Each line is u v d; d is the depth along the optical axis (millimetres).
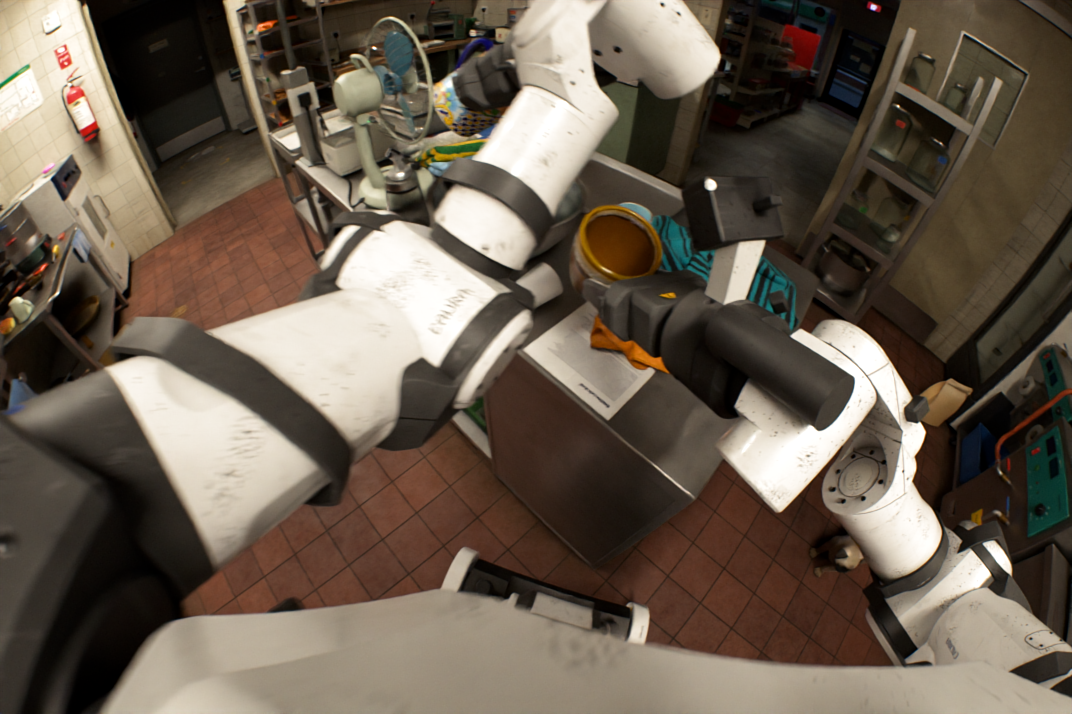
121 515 65
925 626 157
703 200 230
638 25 194
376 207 836
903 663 152
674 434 503
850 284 1738
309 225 1423
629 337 363
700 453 484
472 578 936
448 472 1346
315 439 135
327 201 1208
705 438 498
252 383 118
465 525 1225
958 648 110
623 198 891
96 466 64
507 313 221
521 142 217
